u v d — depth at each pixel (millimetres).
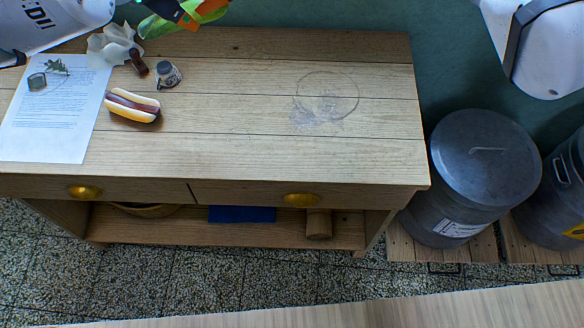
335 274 1617
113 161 924
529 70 359
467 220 1262
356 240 1519
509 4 351
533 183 1170
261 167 920
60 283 1587
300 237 1523
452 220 1296
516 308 794
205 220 1551
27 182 984
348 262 1640
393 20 1094
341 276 1613
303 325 777
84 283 1588
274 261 1639
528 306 795
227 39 1105
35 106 994
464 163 1197
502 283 1603
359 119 984
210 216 1542
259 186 962
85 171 911
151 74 1045
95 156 929
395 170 920
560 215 1362
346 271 1623
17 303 1547
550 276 1617
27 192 1043
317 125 975
